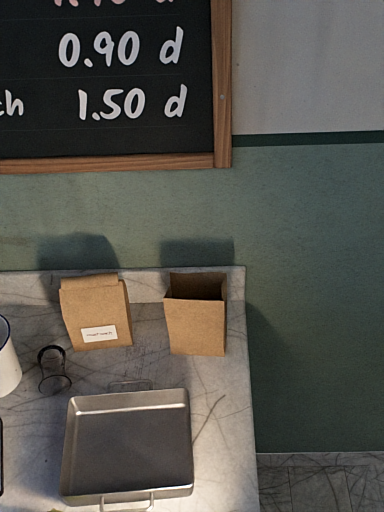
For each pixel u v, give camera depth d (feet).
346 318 4.357
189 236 3.770
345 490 5.829
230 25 2.726
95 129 3.155
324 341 4.556
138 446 3.358
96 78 2.945
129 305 3.946
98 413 3.519
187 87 2.980
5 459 3.340
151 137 3.191
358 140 3.254
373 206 3.593
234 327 3.972
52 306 4.167
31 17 2.728
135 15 2.722
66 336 3.967
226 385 3.643
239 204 3.582
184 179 3.447
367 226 3.709
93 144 3.223
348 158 3.342
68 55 2.859
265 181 3.458
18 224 3.697
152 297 4.110
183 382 3.670
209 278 3.619
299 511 5.697
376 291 4.144
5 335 3.652
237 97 3.069
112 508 3.117
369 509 5.687
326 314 4.324
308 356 4.695
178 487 3.015
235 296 4.103
